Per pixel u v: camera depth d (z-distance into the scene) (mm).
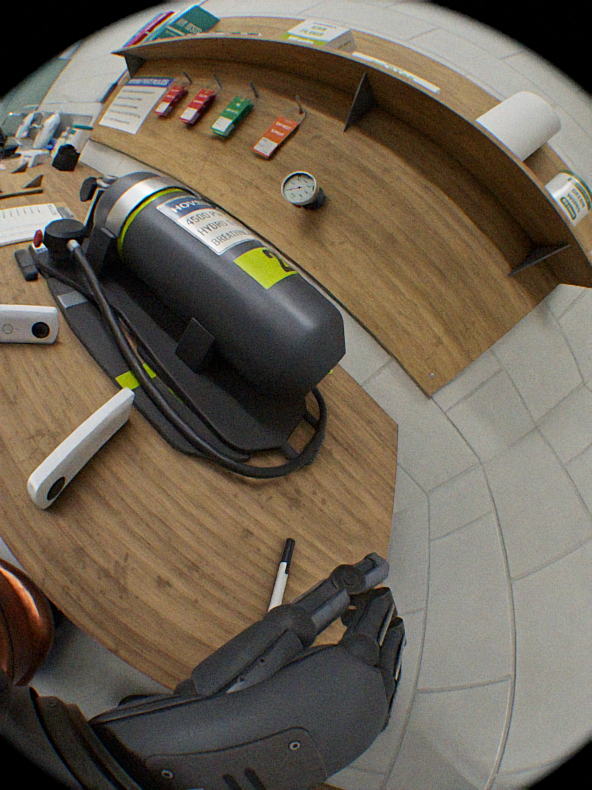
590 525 259
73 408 202
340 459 437
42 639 289
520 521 429
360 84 217
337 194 463
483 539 487
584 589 193
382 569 96
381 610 83
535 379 508
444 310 516
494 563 414
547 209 218
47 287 232
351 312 596
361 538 356
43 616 336
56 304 235
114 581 150
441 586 485
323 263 558
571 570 243
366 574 92
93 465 192
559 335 431
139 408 248
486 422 613
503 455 612
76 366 224
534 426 558
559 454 431
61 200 329
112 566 157
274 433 339
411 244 471
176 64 239
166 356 293
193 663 144
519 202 277
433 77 186
